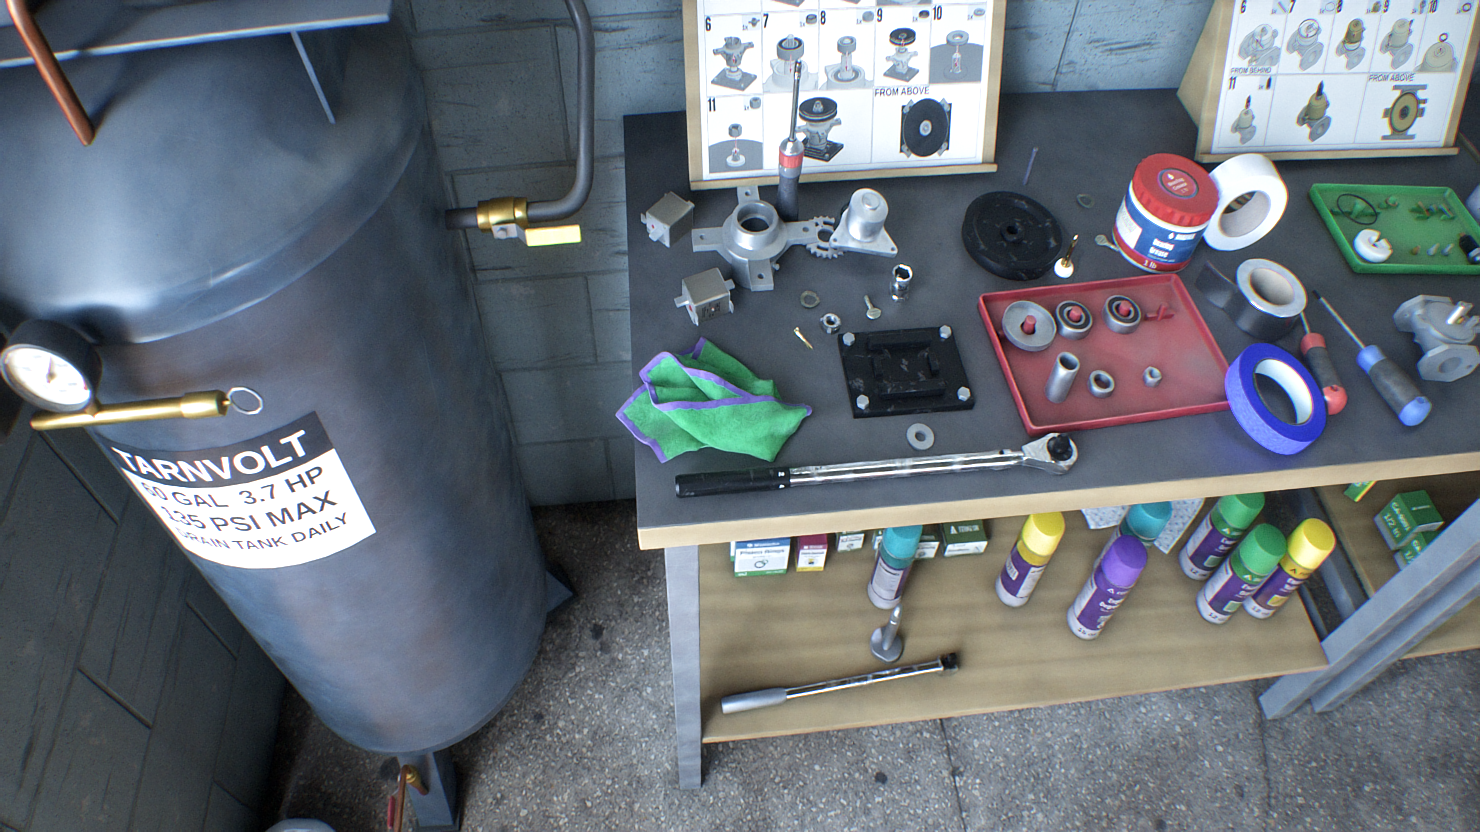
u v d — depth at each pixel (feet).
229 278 2.339
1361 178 3.870
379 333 2.843
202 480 2.831
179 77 2.302
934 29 3.608
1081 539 5.369
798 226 3.439
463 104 4.037
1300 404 3.100
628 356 5.392
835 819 5.243
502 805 5.321
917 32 3.609
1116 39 4.036
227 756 4.920
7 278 2.282
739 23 3.555
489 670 4.562
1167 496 3.067
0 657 3.207
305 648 3.765
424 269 2.981
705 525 2.947
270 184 2.371
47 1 2.286
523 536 4.539
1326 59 3.736
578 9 3.041
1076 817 5.204
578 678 5.758
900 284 3.385
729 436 3.017
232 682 5.044
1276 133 3.860
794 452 3.077
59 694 3.533
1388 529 5.281
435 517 3.560
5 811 3.170
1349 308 3.421
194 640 4.653
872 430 3.123
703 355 3.269
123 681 3.989
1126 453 3.050
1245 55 3.713
